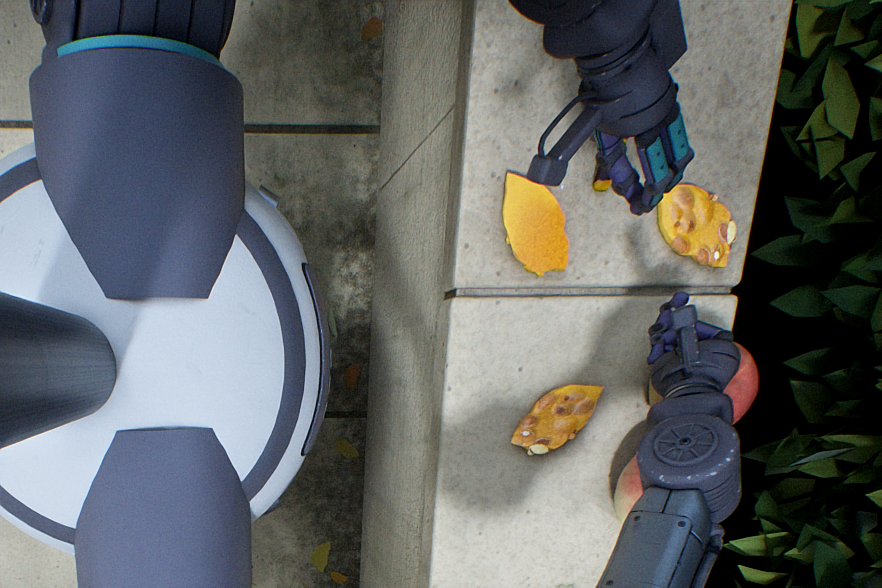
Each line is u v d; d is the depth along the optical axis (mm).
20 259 371
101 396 351
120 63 338
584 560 723
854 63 924
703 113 613
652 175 443
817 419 872
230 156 374
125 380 378
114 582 416
